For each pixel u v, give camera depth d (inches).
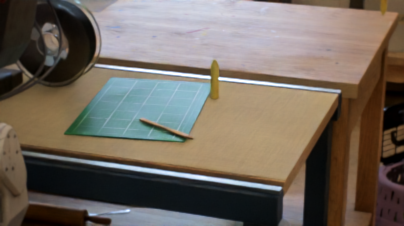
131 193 67.47
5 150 54.99
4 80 56.70
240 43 97.50
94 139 72.38
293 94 82.47
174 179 66.52
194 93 82.18
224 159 68.82
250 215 64.98
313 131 74.15
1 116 77.01
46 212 111.70
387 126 123.73
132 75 87.31
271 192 64.43
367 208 115.71
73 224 111.17
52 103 80.01
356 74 87.88
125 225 112.17
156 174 66.86
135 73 87.88
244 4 113.38
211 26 103.78
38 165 69.24
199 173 67.22
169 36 99.89
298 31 101.99
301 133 73.74
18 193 57.91
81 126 74.58
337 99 82.59
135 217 114.16
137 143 71.65
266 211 64.49
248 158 69.01
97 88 83.77
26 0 54.06
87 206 116.95
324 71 88.70
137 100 80.41
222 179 65.88
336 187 89.51
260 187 64.66
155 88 83.41
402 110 124.55
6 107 79.03
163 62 91.16
